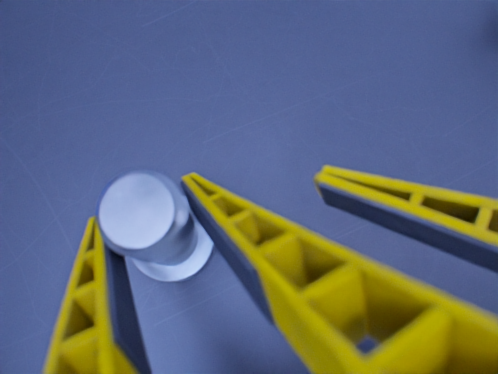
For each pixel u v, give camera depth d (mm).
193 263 112
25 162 135
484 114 164
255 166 144
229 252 67
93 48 153
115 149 141
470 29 180
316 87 157
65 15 157
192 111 148
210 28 161
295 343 52
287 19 166
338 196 76
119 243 68
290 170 145
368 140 152
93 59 151
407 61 167
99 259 68
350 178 74
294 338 51
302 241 57
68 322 53
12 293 121
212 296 129
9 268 124
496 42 180
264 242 72
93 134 141
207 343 125
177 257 95
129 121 144
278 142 148
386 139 153
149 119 145
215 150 144
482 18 184
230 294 130
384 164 150
